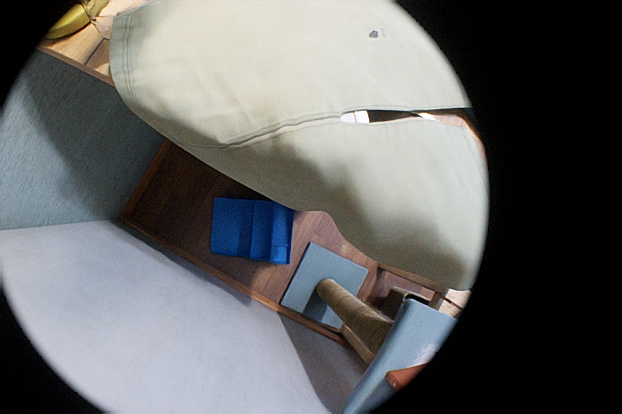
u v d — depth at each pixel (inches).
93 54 8.27
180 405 10.86
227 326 22.37
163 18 7.72
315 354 26.14
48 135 15.42
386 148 6.71
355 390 14.34
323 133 6.56
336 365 25.72
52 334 10.30
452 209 6.56
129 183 32.19
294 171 7.39
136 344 13.61
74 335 11.30
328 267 36.30
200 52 7.97
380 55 7.56
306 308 36.04
